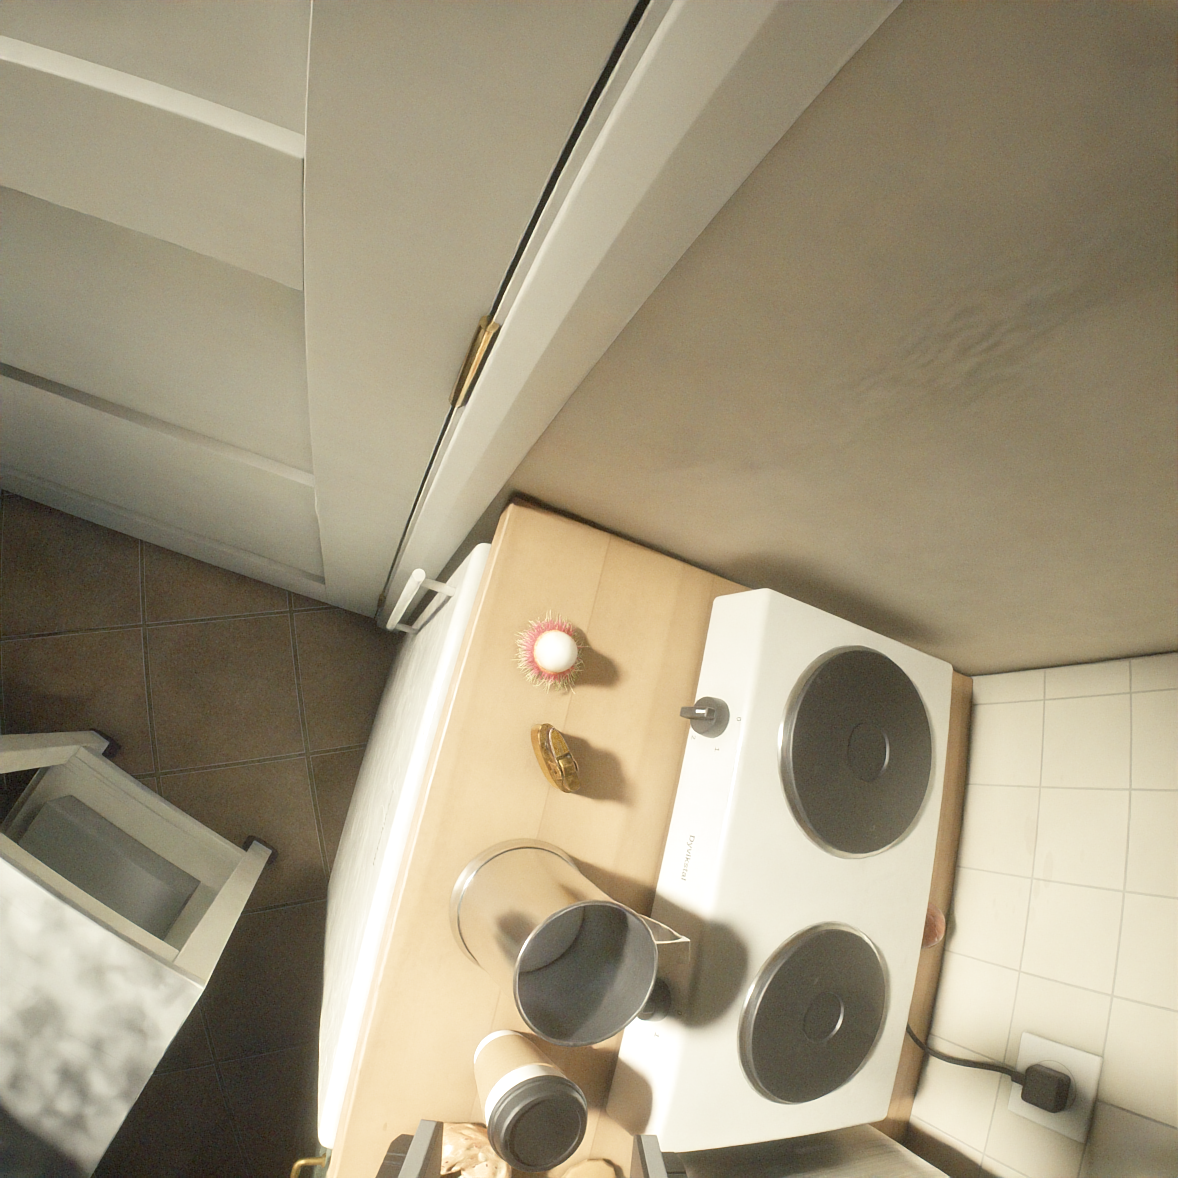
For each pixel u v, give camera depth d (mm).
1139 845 461
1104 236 175
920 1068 558
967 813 647
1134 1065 380
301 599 1222
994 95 145
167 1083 889
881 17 126
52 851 696
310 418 458
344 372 385
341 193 240
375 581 940
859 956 451
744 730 462
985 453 313
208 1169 869
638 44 160
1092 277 192
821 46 138
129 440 584
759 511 445
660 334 292
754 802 451
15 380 487
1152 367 219
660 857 489
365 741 1218
